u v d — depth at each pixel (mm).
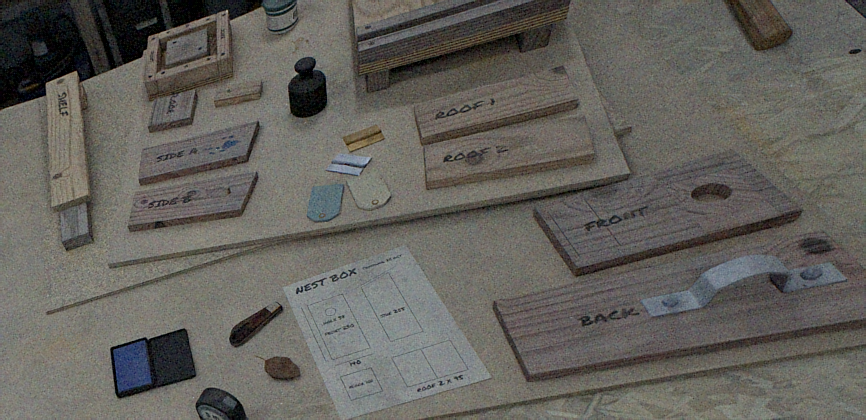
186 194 1335
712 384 862
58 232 1471
